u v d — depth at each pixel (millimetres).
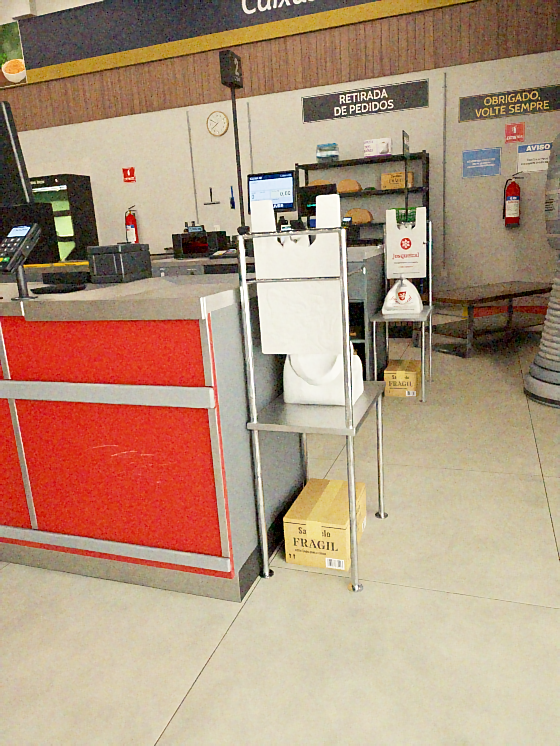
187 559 1588
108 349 1518
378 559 1797
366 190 6599
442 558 1780
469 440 2711
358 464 2520
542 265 6447
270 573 1754
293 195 3815
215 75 7136
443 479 2321
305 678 1341
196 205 7639
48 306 1521
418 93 6428
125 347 1498
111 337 1505
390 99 6540
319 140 6923
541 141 6153
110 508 1655
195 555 1577
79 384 1560
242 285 1536
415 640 1439
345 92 6682
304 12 6577
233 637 1492
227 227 7595
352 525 1605
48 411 1642
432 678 1316
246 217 7473
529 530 1906
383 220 6904
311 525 1743
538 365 3213
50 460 1687
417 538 1902
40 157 8290
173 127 7501
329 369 1729
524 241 6448
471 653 1384
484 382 3645
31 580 1805
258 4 6722
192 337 1424
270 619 1552
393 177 6431
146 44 7294
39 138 8217
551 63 5950
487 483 2262
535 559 1744
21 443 1704
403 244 3524
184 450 1517
